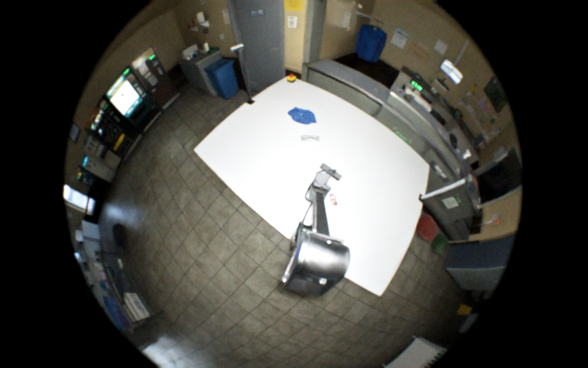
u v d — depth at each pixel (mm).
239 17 860
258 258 1385
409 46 1091
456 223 1007
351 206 786
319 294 220
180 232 1427
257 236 1470
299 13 621
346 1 570
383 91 1069
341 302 1192
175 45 1452
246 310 1141
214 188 1648
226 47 1438
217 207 1567
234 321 1059
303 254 187
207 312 1062
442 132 721
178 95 2361
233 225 1502
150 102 1722
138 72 940
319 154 898
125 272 795
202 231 1456
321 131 964
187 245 1377
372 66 2093
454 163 758
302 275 243
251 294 1227
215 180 1684
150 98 1657
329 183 832
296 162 876
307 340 979
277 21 828
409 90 852
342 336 978
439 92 1331
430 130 820
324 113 1031
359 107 1267
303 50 1036
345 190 819
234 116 1017
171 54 1582
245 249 1414
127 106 1173
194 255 1342
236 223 1511
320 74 1220
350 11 770
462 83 679
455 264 915
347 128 984
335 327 1051
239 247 1419
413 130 980
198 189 1638
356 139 950
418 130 905
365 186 829
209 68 1589
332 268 179
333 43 1229
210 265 1318
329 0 517
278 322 1096
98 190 1071
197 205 1565
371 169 870
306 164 872
